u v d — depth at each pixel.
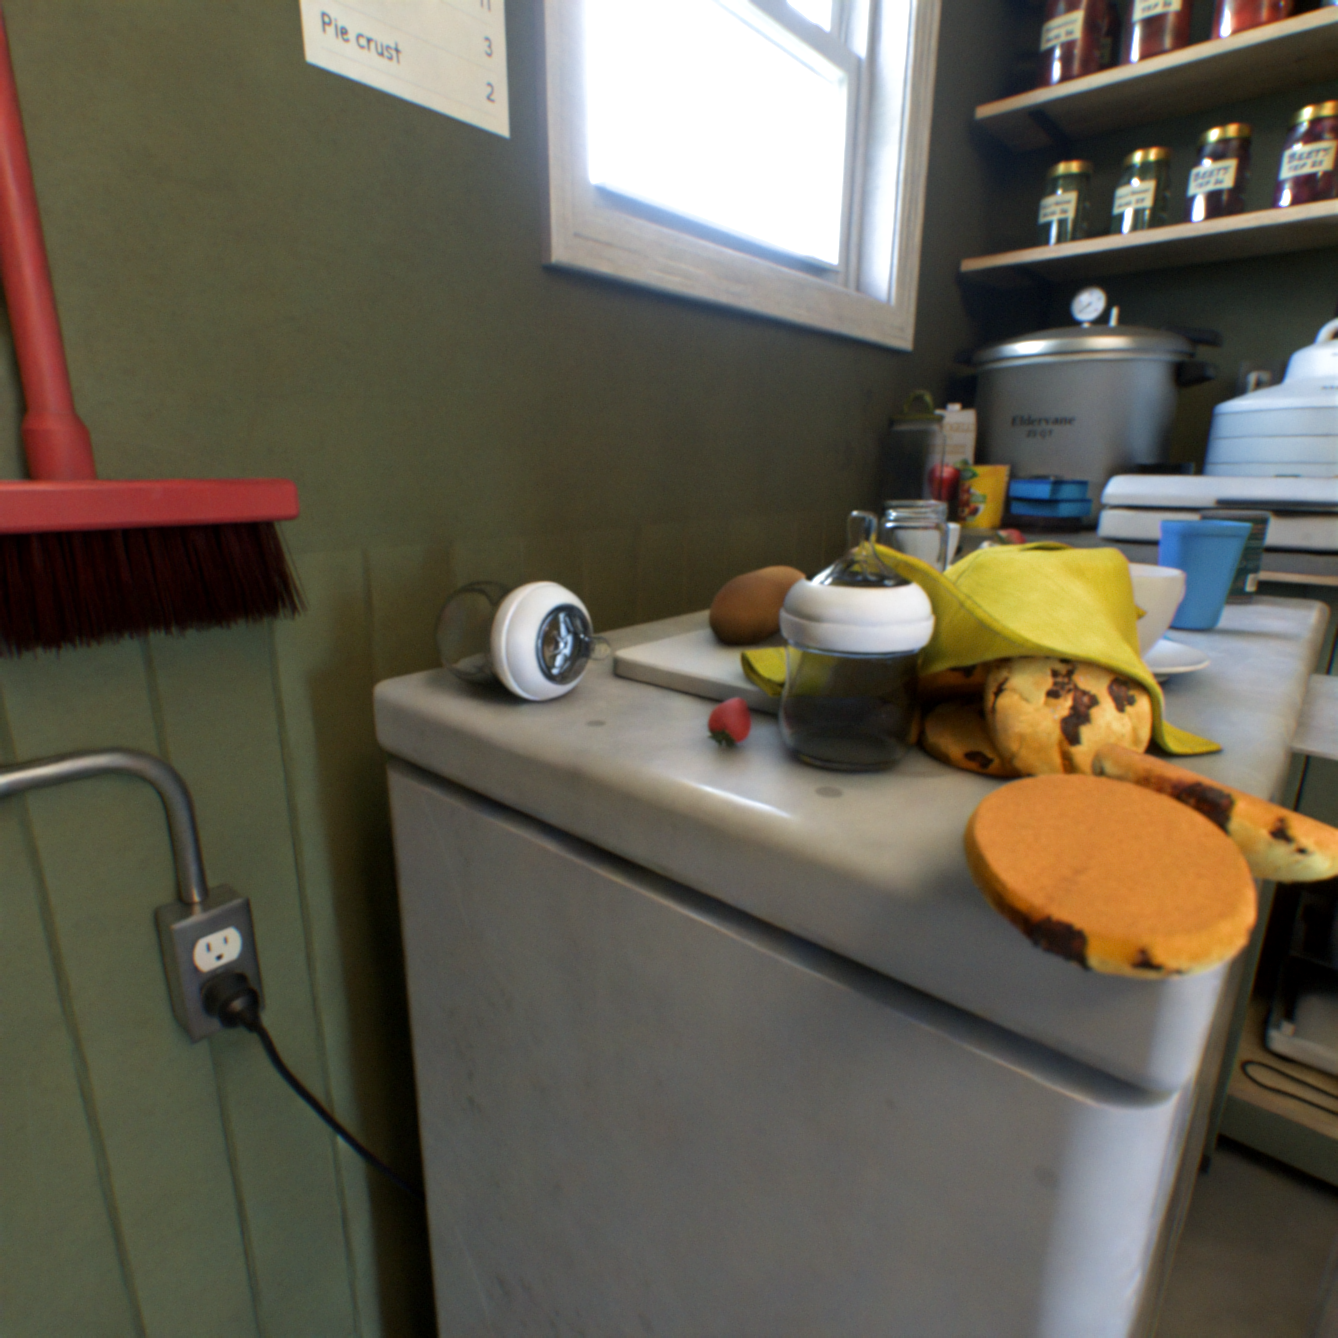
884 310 1.277
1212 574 0.732
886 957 0.325
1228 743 0.451
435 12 0.654
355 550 0.684
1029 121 1.383
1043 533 1.200
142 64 0.516
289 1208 0.749
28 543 0.480
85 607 0.492
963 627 0.389
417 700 0.541
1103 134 1.440
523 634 0.488
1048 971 0.281
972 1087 0.310
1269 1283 0.999
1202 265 1.382
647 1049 0.441
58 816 0.554
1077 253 1.316
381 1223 0.837
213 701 0.618
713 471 1.036
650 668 0.562
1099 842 0.266
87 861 0.572
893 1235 0.350
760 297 1.022
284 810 0.677
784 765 0.417
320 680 0.681
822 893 0.340
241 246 0.578
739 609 0.596
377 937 0.770
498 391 0.765
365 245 0.645
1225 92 1.273
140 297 0.537
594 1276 0.525
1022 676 0.384
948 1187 0.326
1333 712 0.571
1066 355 1.228
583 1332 0.549
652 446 0.941
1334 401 1.033
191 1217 0.678
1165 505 1.024
